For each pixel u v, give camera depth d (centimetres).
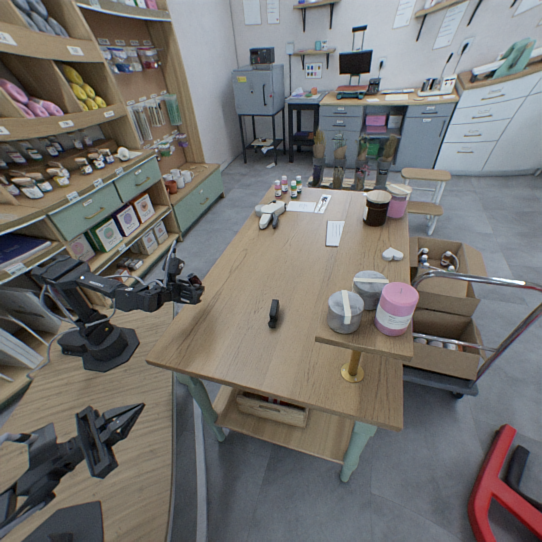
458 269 159.4
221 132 393.8
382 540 117.8
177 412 156.7
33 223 162.7
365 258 82.1
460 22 336.4
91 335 103.4
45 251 160.6
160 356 89.2
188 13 305.6
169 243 262.1
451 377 146.4
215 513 124.4
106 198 188.6
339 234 133.9
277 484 130.3
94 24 220.9
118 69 229.4
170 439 88.9
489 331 186.4
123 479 82.4
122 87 237.4
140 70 242.9
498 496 121.4
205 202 298.6
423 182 352.6
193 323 98.5
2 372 171.6
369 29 350.0
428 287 144.7
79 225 173.8
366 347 60.3
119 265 236.1
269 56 336.7
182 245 276.1
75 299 94.8
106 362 109.6
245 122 454.6
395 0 336.6
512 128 319.3
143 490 80.2
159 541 73.6
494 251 246.8
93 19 220.7
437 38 343.0
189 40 307.9
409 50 351.6
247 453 140.2
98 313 103.7
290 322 96.7
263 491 128.7
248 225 144.6
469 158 342.5
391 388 78.2
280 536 118.6
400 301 55.8
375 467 133.5
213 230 293.8
